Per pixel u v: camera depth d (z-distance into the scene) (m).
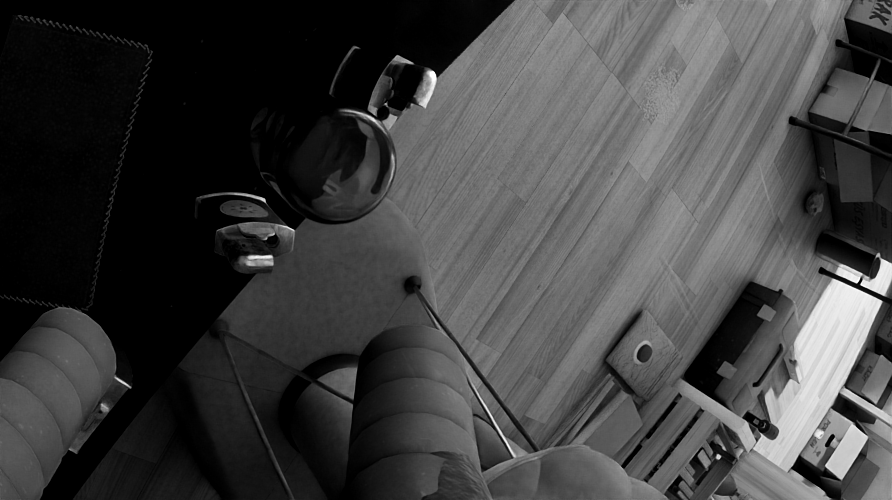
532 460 0.587
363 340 0.924
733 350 1.788
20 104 0.203
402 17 0.288
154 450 0.995
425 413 0.061
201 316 0.289
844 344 2.802
